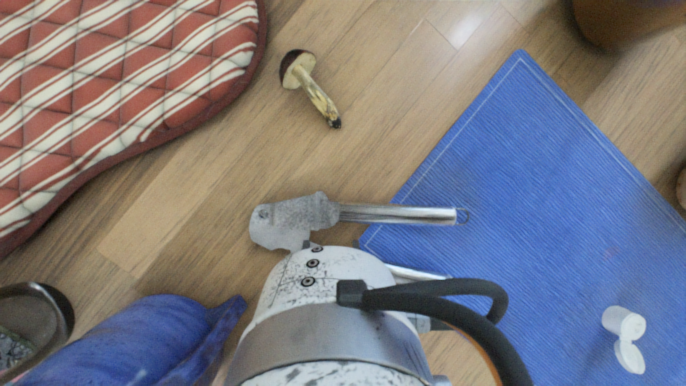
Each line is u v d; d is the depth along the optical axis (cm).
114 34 17.6
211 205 21.6
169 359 15.8
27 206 18.2
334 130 22.2
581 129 24.4
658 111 25.4
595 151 24.7
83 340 14.9
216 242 21.8
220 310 21.1
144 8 17.8
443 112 23.1
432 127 23.1
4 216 17.8
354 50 22.0
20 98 17.0
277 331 7.9
